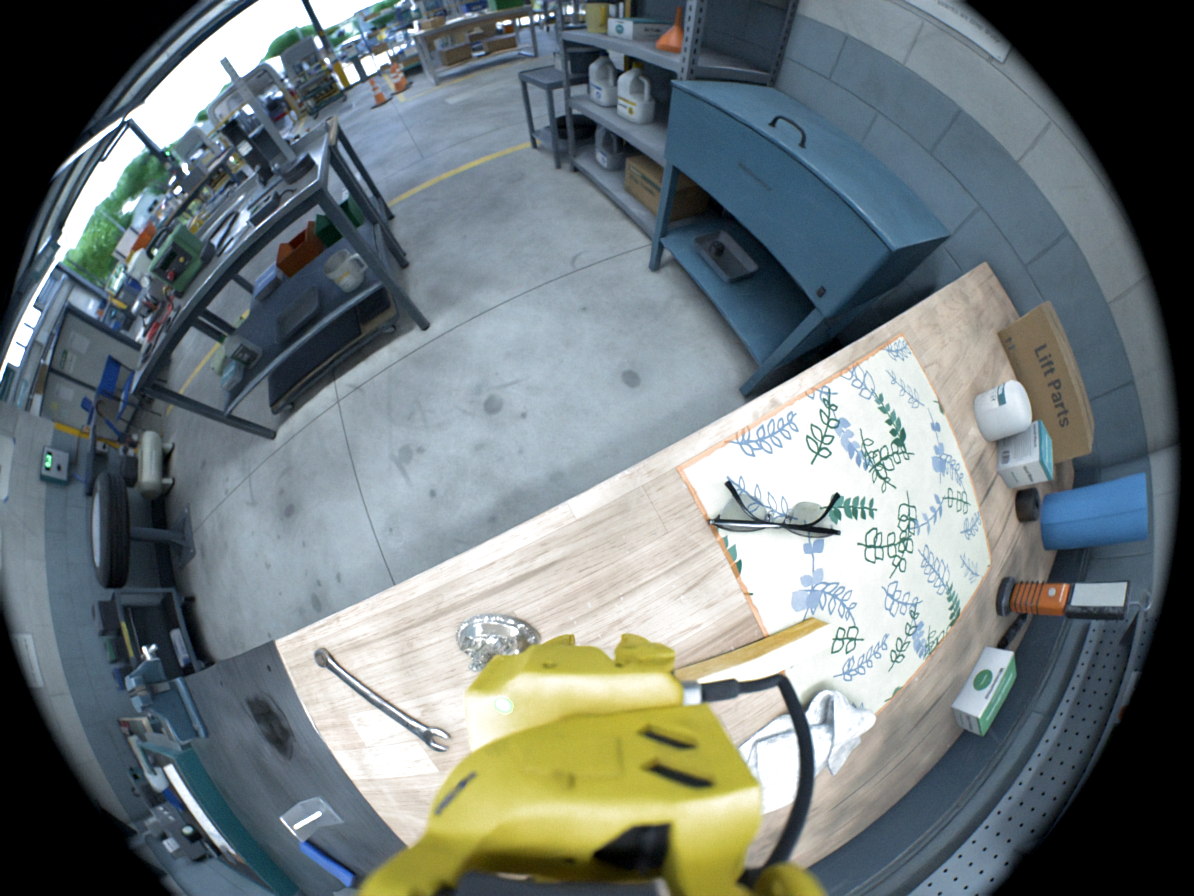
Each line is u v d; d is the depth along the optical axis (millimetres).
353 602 1125
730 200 690
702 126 568
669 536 266
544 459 1206
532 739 59
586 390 1250
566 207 1465
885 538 250
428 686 247
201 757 191
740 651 236
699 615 252
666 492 273
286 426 1301
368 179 1212
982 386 276
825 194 434
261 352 979
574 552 267
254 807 179
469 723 77
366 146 1902
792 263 645
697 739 56
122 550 577
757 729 224
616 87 901
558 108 1779
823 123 471
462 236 1458
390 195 1617
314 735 231
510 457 1213
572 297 1337
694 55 446
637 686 78
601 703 77
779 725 219
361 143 1943
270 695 240
